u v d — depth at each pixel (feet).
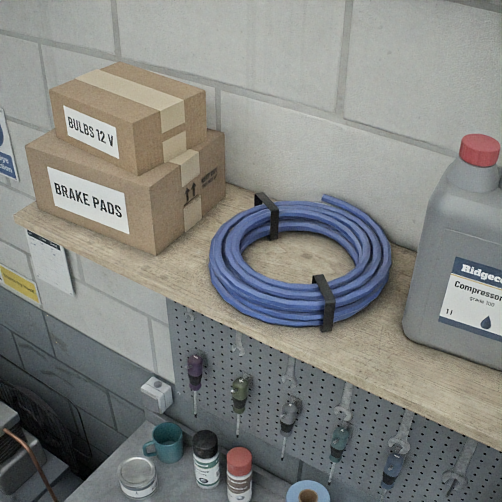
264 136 3.556
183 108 3.156
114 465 5.800
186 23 3.415
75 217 3.499
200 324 4.779
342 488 5.072
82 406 7.138
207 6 3.277
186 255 3.329
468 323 2.618
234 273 3.037
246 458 5.148
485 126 2.799
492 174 2.380
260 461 5.559
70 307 5.962
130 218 3.253
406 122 3.016
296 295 2.861
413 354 2.801
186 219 3.445
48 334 6.591
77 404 7.191
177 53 3.569
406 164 3.147
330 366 2.764
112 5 3.640
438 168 3.057
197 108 3.242
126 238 3.366
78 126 3.236
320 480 5.185
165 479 5.697
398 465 4.161
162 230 3.282
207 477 5.494
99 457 7.764
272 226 3.366
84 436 7.637
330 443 4.697
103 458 7.704
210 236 3.457
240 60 3.358
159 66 3.699
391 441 4.046
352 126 3.209
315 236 3.465
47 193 3.511
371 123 3.128
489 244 2.360
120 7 3.608
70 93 3.207
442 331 2.710
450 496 4.261
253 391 4.878
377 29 2.831
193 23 3.390
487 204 2.340
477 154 2.328
